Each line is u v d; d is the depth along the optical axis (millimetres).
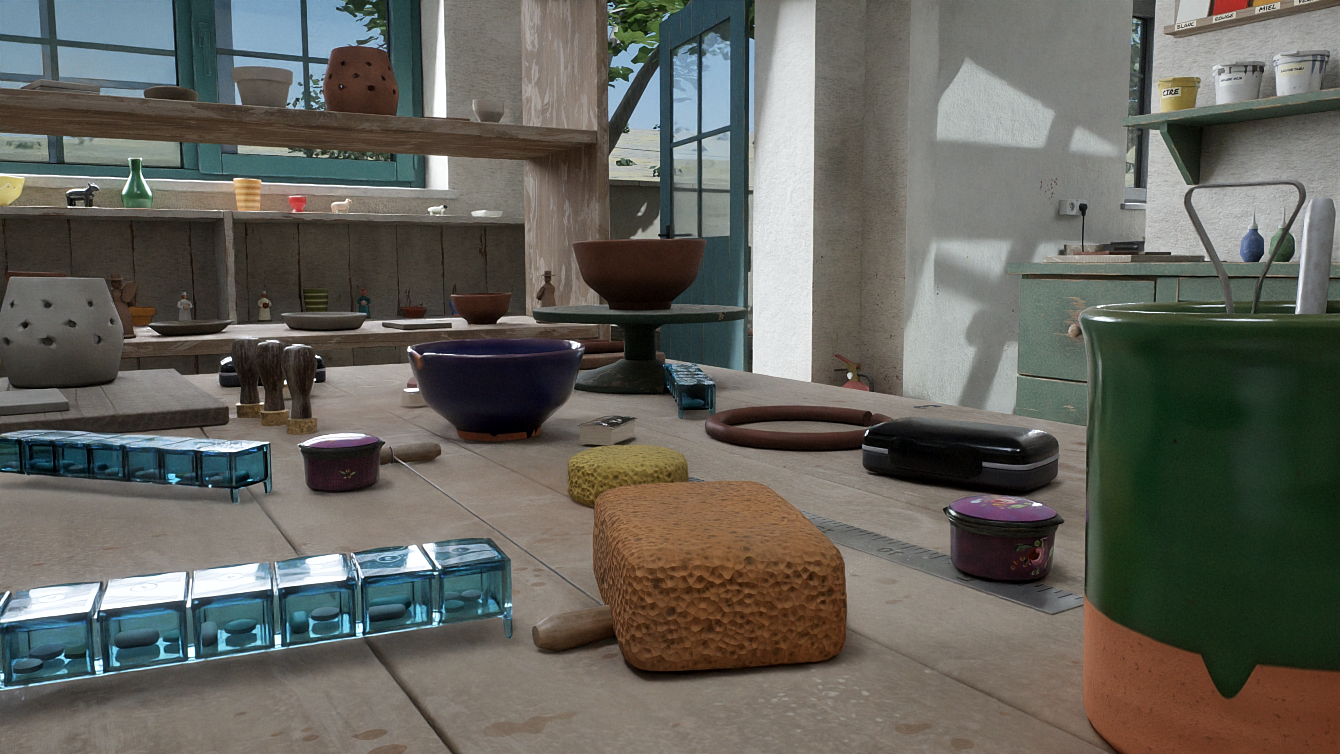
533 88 1875
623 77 8206
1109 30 4702
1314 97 2369
